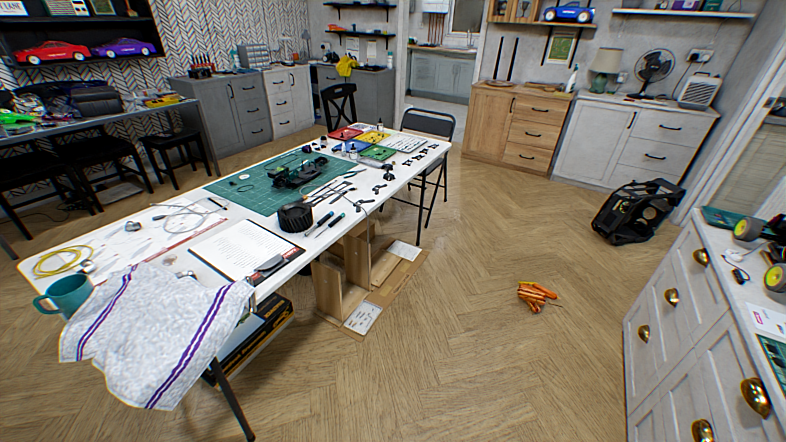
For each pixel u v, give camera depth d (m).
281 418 1.268
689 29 2.509
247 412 1.283
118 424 1.226
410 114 2.422
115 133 2.840
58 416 1.239
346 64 3.825
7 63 2.031
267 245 1.045
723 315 0.894
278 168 1.493
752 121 2.069
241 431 1.223
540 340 1.617
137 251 0.998
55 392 1.316
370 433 1.234
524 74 3.268
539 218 2.605
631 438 1.155
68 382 1.354
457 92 5.704
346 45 4.182
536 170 3.290
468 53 5.269
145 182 2.681
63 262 0.948
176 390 0.702
